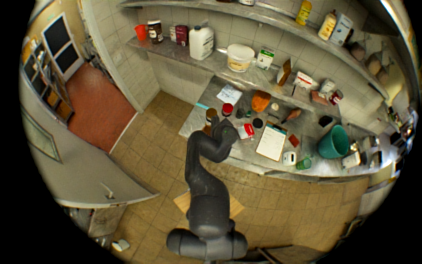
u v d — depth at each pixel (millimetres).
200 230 130
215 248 99
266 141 892
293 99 793
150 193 886
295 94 823
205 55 959
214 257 72
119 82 1237
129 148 1405
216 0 627
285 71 760
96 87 2004
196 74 1486
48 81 618
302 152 807
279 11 670
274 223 832
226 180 1336
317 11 556
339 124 838
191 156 354
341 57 450
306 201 997
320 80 883
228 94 1174
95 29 685
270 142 887
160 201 999
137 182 970
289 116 1012
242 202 1119
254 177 1373
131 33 1174
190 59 961
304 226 647
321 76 855
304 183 1231
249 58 812
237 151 834
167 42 1114
